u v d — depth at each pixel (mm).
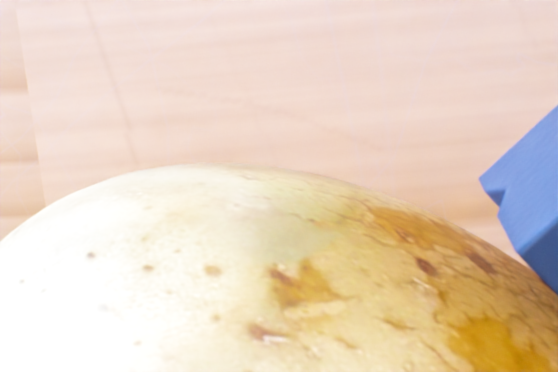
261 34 146
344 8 145
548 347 111
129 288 105
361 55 146
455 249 115
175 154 149
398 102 147
